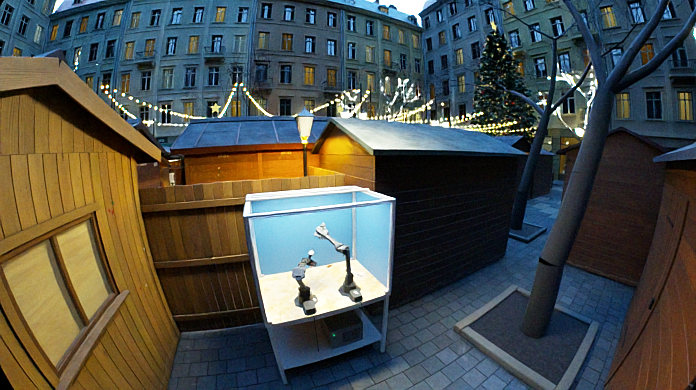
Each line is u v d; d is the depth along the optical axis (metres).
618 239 2.274
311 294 1.753
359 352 2.061
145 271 1.593
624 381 0.544
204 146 3.296
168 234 1.862
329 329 1.880
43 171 0.529
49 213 0.560
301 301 1.713
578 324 1.706
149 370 1.094
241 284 2.263
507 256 3.976
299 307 1.681
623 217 2.212
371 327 2.203
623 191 2.217
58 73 0.470
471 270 3.472
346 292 1.891
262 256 2.115
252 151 3.890
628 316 1.302
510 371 1.484
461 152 2.641
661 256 0.856
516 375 1.412
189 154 3.397
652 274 0.963
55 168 0.621
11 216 0.305
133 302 1.255
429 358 1.898
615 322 1.486
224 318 2.205
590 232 2.792
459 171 2.927
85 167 0.902
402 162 2.483
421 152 2.354
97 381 0.524
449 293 3.046
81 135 0.844
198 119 4.223
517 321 2.115
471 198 3.135
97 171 1.040
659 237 1.092
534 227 5.263
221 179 3.712
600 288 2.226
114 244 1.178
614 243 2.338
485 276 3.379
